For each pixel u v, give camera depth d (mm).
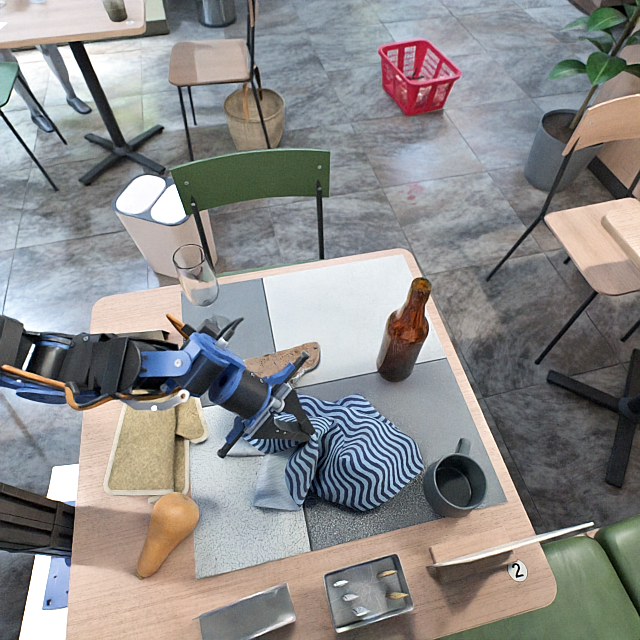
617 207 1479
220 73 1937
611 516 1351
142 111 2547
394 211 2097
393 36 3092
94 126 2460
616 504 1370
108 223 2035
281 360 789
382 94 2668
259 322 850
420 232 2021
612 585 862
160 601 598
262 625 582
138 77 2755
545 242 1994
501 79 2783
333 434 709
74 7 1629
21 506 546
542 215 1472
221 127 2463
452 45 3027
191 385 474
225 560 624
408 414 749
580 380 1609
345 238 1995
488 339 1704
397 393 770
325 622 586
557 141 1949
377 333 839
